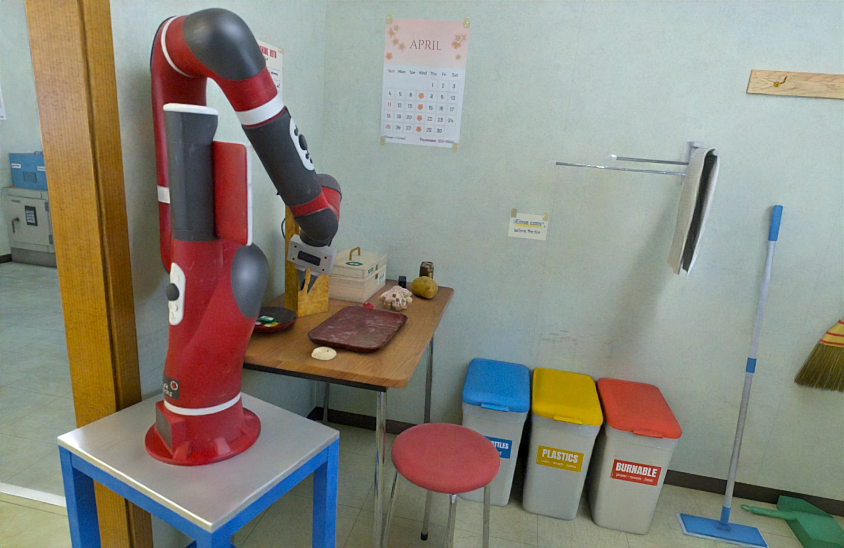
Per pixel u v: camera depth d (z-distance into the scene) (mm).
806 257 1759
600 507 1775
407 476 1300
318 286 1567
